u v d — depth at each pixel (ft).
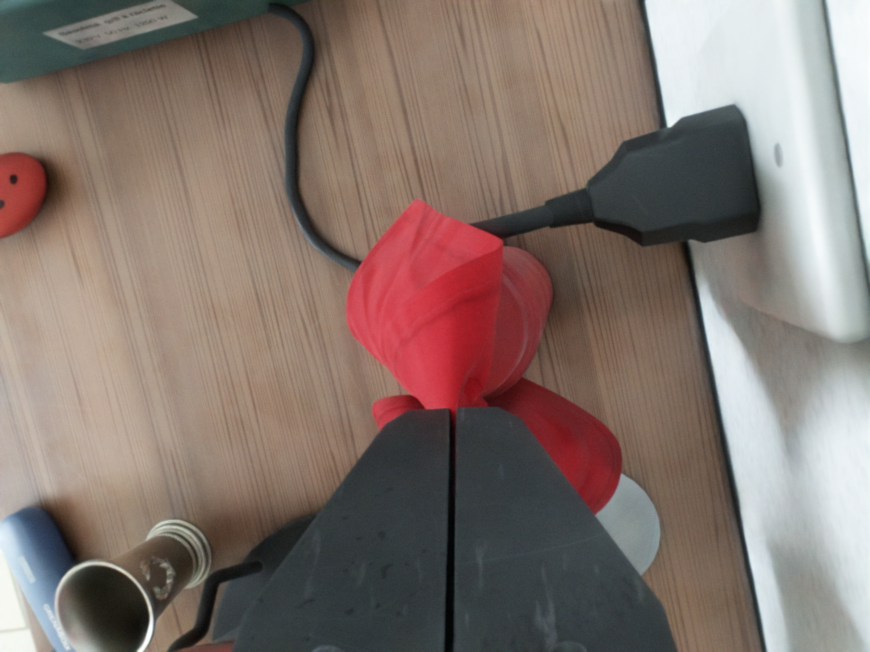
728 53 0.600
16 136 1.396
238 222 1.331
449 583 0.424
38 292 1.435
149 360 1.408
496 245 0.584
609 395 1.240
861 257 0.473
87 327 1.424
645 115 1.166
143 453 1.439
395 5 1.220
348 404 1.338
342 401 1.340
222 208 1.333
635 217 0.607
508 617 0.366
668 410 1.224
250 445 1.390
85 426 1.457
